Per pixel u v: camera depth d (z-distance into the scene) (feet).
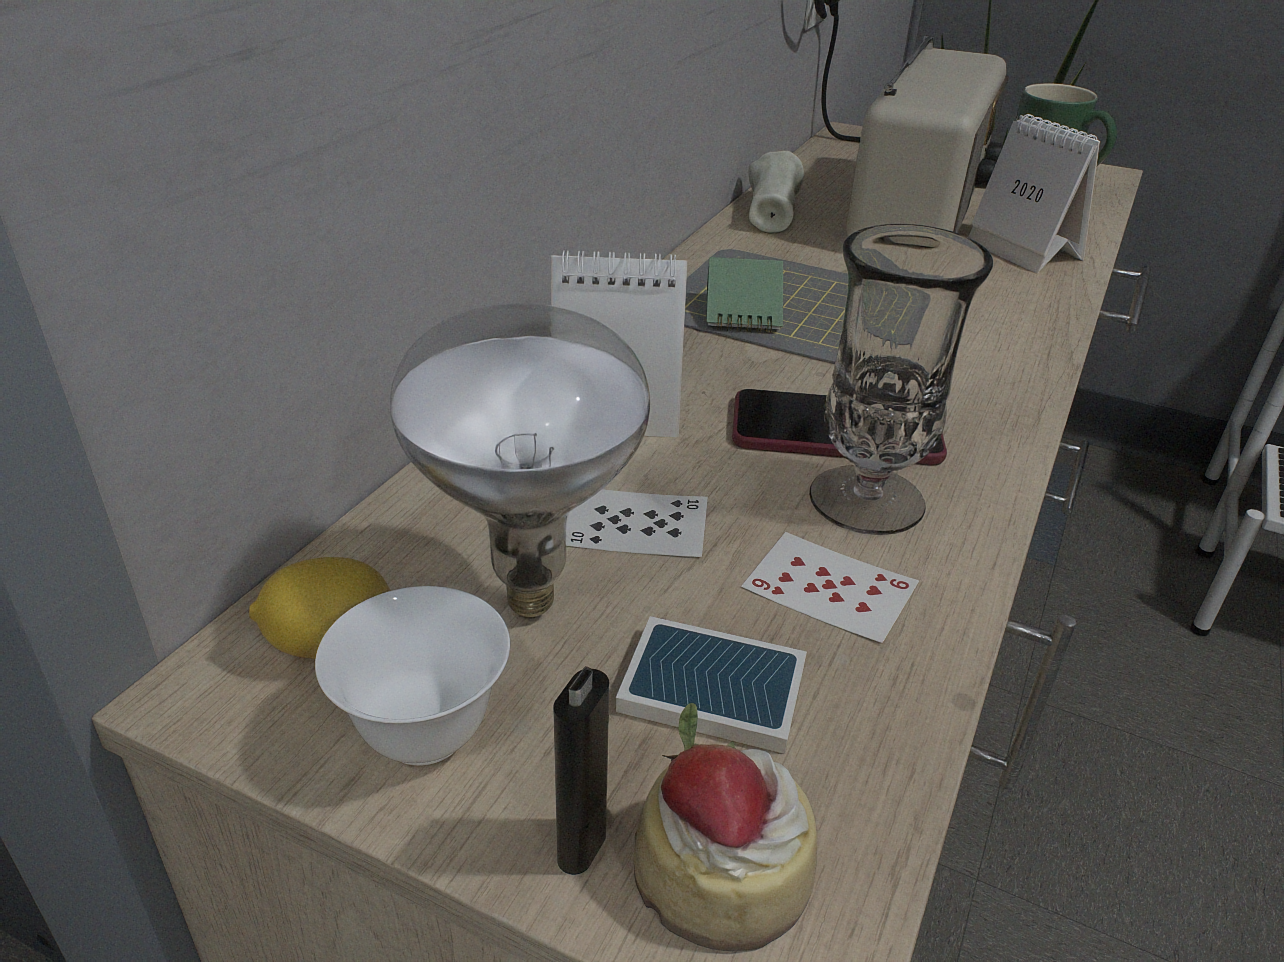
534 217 2.499
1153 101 5.117
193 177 1.562
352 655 1.603
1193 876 3.765
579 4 2.414
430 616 1.665
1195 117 5.075
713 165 3.472
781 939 1.397
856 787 1.606
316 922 1.750
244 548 1.897
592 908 1.424
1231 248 5.300
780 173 3.534
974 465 2.360
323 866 1.621
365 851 1.487
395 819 1.530
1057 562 5.208
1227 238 5.284
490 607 1.627
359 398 2.077
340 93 1.791
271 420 1.863
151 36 1.437
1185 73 5.001
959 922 3.574
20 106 1.302
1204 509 5.630
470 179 2.212
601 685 1.327
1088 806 3.993
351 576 1.722
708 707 1.679
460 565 2.008
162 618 1.763
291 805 1.545
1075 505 5.618
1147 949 3.527
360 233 1.938
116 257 1.482
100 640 1.646
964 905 3.627
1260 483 5.825
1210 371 5.653
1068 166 3.144
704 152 3.367
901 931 1.414
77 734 1.662
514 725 1.683
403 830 1.515
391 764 1.611
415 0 1.899
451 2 1.993
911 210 3.187
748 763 1.380
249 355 1.769
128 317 1.528
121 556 1.634
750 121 3.676
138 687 1.726
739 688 1.716
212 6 1.512
